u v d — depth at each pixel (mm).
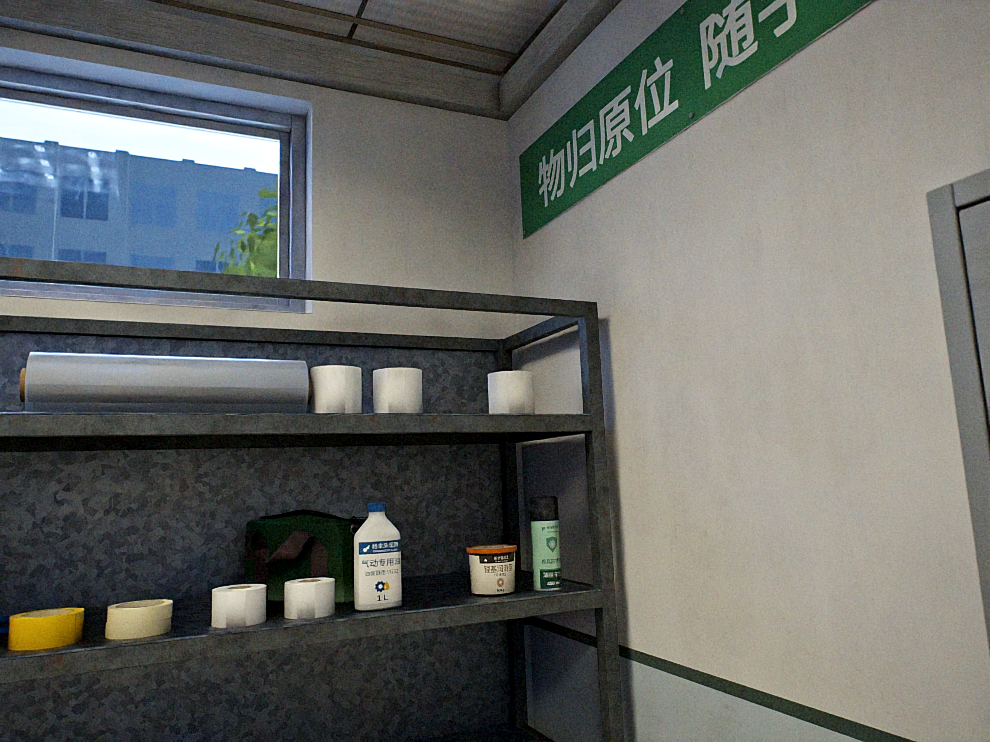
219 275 1352
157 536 1674
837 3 1150
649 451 1563
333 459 1868
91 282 1262
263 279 1384
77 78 1857
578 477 1822
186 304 1878
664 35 1550
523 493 2090
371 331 1978
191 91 1937
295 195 2044
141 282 1294
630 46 1673
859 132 1113
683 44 1492
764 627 1255
